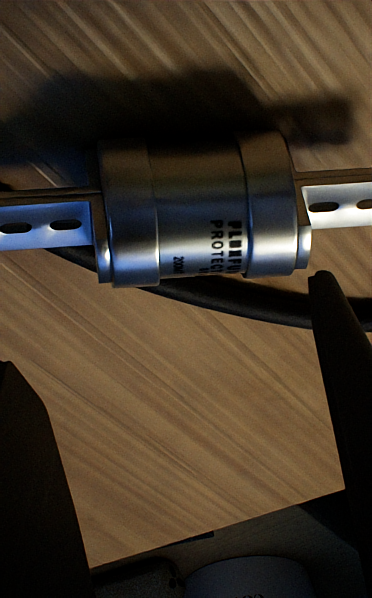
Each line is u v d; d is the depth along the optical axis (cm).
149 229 20.7
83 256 24.1
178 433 30.8
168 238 20.9
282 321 26.5
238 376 29.1
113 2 20.0
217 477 32.8
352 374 15.1
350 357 15.4
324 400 30.4
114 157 20.9
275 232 20.9
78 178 23.2
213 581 157.0
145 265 21.1
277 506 34.5
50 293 25.8
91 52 20.8
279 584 155.7
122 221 20.6
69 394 28.9
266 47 21.2
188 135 22.6
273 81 21.8
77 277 25.5
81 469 31.6
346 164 23.7
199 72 21.4
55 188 21.6
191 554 156.6
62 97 21.5
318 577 166.8
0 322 26.4
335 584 169.3
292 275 26.3
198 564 159.2
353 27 21.0
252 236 20.9
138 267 21.1
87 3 20.0
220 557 158.3
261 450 31.9
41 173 23.0
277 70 21.6
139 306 26.5
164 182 20.8
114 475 32.1
